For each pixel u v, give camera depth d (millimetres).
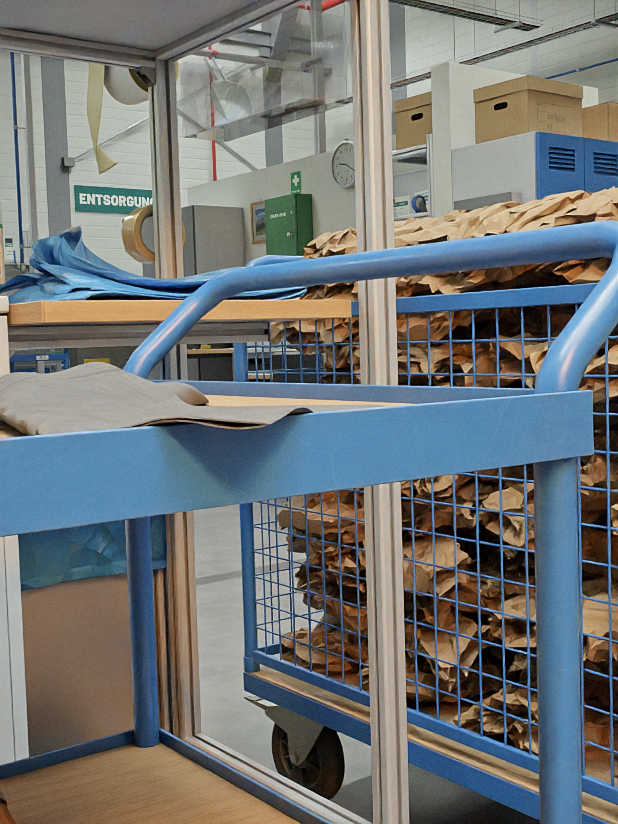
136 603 1052
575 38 8729
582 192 1688
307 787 2181
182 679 1983
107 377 738
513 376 1585
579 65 8715
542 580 628
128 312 1294
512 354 1776
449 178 4993
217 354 7885
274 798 916
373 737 1539
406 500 1974
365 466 523
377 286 1475
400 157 5253
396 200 6687
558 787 632
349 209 7081
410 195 6583
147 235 8379
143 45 1875
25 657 1916
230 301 1380
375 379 1484
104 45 1851
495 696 1805
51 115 9668
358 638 1912
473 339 1639
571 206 1675
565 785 630
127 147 10133
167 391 751
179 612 1975
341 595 1946
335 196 7189
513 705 1692
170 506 458
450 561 1827
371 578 1520
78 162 9842
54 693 1952
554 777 632
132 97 1993
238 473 478
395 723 1538
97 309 1269
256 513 5926
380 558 1501
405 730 1535
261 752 2482
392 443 533
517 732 1704
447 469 556
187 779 981
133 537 1047
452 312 1793
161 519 2036
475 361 1795
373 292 1476
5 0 1609
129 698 2044
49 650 1943
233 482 477
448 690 1935
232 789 956
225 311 1376
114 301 1282
